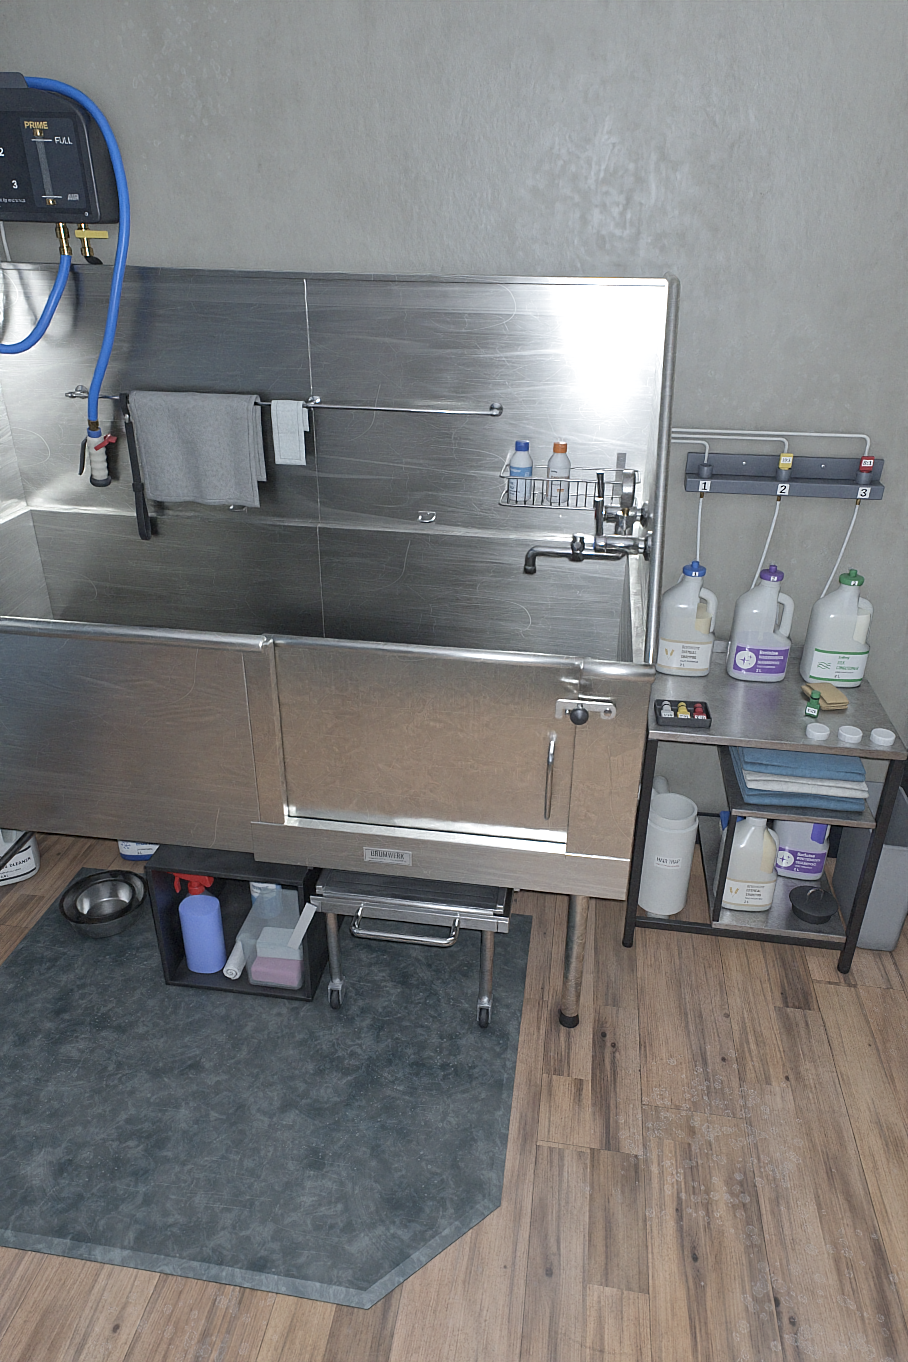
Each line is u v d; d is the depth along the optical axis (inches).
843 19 66.00
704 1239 60.69
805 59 67.28
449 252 76.34
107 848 96.72
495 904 70.74
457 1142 66.14
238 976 78.73
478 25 69.26
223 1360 54.22
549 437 79.79
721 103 69.13
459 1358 54.37
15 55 74.92
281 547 87.33
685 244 73.52
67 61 74.52
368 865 70.40
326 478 84.49
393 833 68.94
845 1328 56.19
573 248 74.83
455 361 78.15
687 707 77.02
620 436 78.86
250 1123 67.39
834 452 78.82
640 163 71.55
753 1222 61.75
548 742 64.48
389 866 70.13
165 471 83.63
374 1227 60.68
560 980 80.61
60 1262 59.11
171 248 79.56
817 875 86.67
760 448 79.56
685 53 68.14
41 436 86.91
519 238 75.10
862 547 82.04
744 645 80.65
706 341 76.42
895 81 67.10
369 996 78.23
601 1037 75.12
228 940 83.42
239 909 87.12
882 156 69.14
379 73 71.54
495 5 68.58
